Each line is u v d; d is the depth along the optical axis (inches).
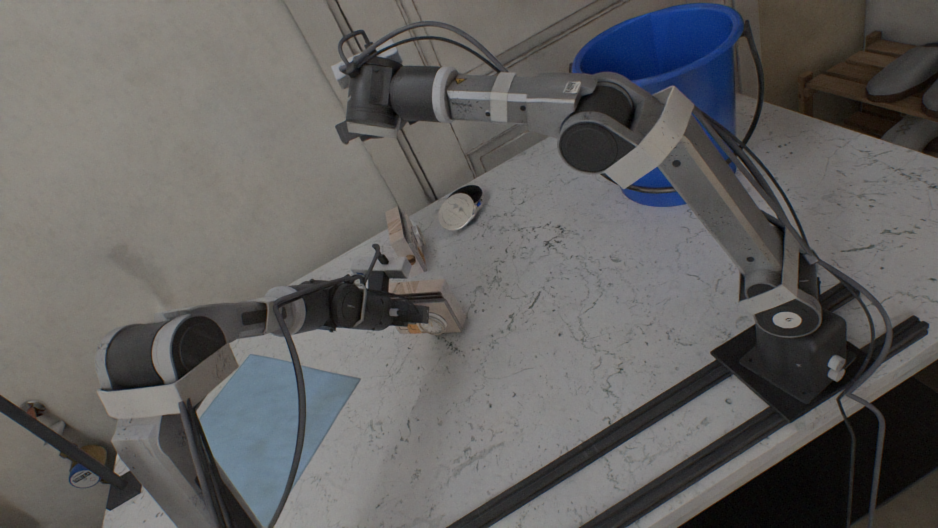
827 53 65.59
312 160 49.80
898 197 33.12
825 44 64.82
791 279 22.61
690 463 25.48
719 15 36.71
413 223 51.60
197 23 41.81
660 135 20.06
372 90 23.62
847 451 43.38
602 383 31.30
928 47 54.03
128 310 50.27
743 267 23.15
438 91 22.59
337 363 41.05
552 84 21.62
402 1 46.60
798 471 43.63
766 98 65.51
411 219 52.27
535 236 43.37
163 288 50.46
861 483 41.46
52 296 47.35
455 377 35.73
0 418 50.76
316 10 43.82
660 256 36.82
